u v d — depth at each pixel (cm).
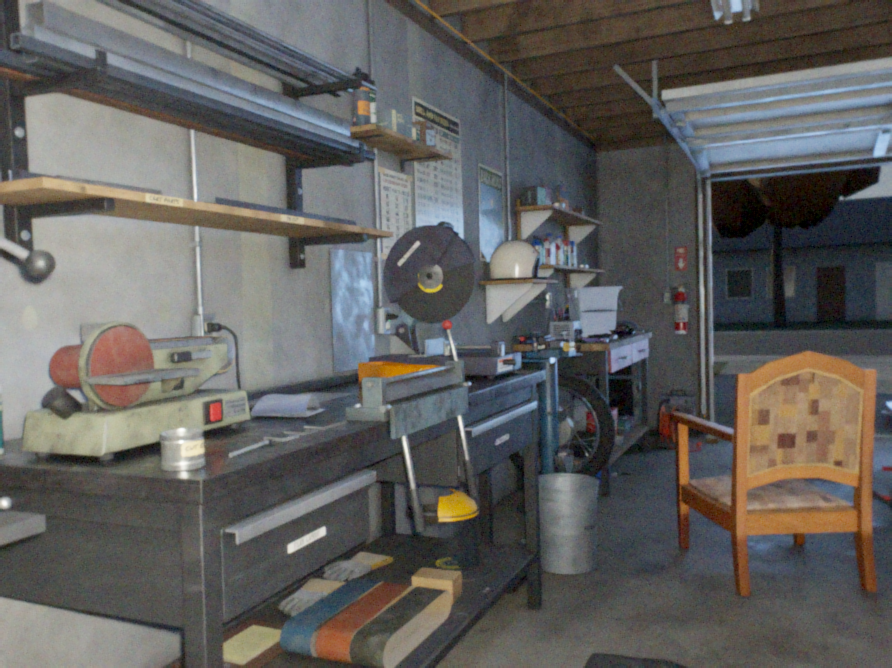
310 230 237.2
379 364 256.4
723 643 261.4
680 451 356.3
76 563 143.8
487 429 239.5
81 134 188.1
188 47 219.3
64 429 144.0
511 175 478.4
